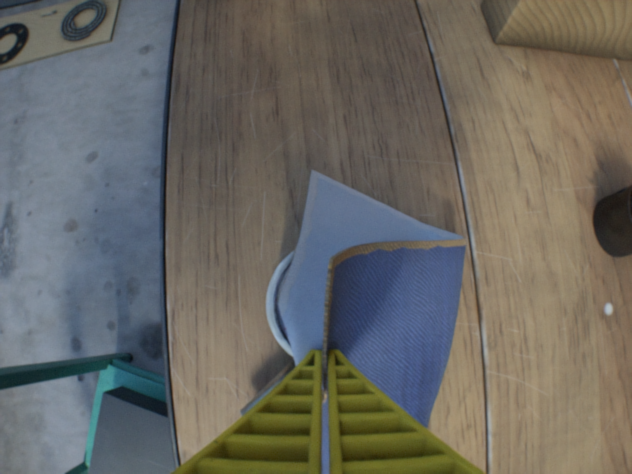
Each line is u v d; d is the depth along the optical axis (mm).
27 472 936
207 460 74
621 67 233
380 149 213
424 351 163
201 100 219
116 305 1054
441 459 73
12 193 1123
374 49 227
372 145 213
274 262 200
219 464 73
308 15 233
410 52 227
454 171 211
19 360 1010
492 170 212
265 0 235
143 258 1083
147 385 870
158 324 1046
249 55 225
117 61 1225
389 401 100
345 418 93
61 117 1180
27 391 990
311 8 234
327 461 155
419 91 221
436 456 74
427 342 163
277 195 207
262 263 200
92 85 1205
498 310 196
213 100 219
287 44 227
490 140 216
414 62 226
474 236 204
